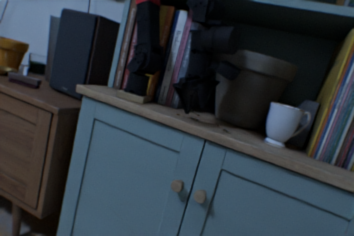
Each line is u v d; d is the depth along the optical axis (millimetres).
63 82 940
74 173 817
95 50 883
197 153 654
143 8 711
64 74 935
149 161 718
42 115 803
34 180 841
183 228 688
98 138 778
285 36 930
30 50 1444
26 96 811
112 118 744
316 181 557
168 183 701
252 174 607
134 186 744
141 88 742
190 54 642
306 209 575
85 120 782
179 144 671
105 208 791
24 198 868
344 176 534
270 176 592
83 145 793
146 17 707
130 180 747
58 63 947
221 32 582
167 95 808
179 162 676
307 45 906
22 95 817
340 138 603
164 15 798
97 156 785
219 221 655
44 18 1384
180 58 780
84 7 1279
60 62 942
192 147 658
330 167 580
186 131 648
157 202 719
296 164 558
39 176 831
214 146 636
